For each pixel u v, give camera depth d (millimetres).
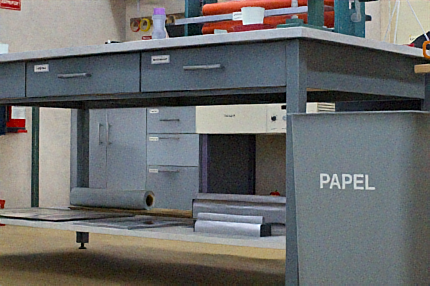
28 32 7400
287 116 3236
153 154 7126
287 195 3225
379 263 2596
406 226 2559
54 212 4542
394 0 9599
